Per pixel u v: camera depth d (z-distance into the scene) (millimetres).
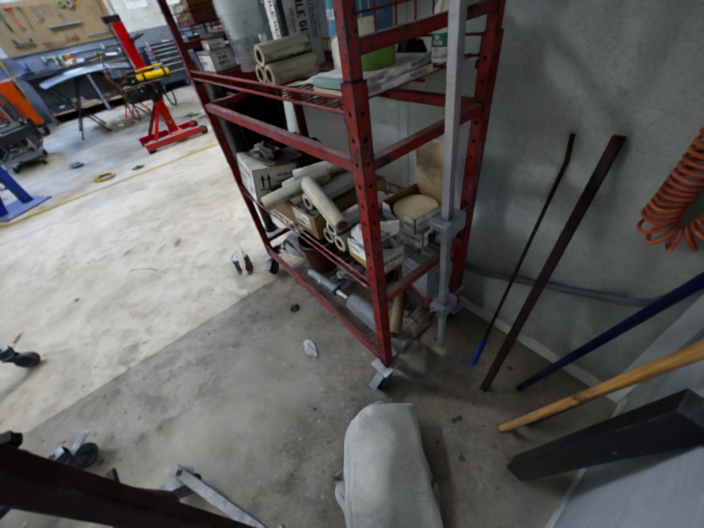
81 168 4027
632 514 504
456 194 1168
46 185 3740
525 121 841
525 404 1136
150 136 4331
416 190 1104
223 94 1325
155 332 1681
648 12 574
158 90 3929
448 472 1019
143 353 1585
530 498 939
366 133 574
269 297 1747
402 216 993
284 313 1642
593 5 624
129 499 373
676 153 644
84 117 6629
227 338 1575
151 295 1917
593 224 844
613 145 695
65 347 1700
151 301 1875
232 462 1140
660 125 640
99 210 2970
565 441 727
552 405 793
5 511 1003
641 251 789
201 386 1394
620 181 745
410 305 1284
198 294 1857
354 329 1275
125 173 3631
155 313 1792
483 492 967
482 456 1037
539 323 1185
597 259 886
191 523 474
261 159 1307
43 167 4322
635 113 660
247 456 1148
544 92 770
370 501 857
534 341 1249
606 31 629
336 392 1278
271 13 844
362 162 602
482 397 1176
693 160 609
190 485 962
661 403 496
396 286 966
